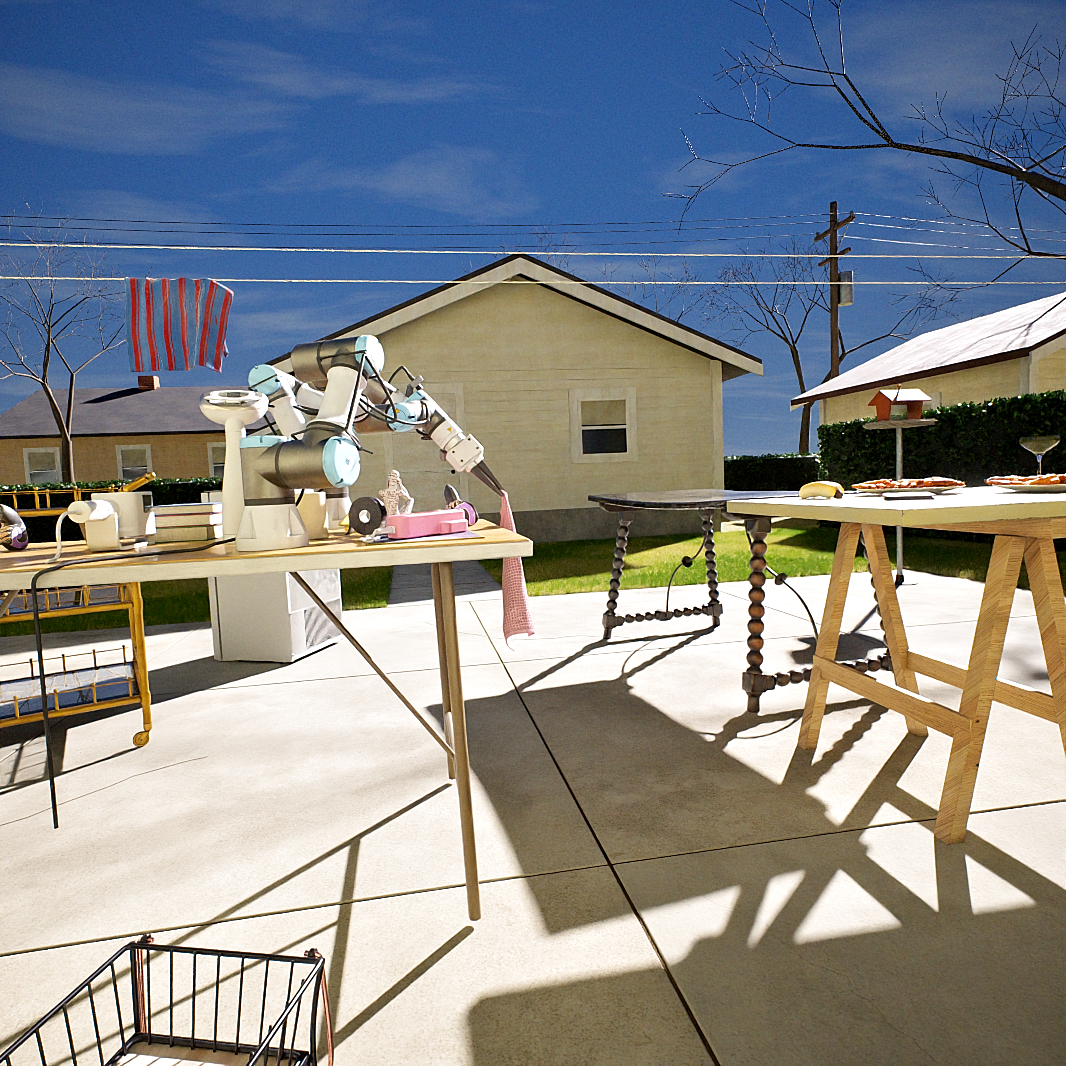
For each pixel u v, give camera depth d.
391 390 1.688
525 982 1.164
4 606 1.430
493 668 3.119
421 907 1.381
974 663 1.539
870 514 1.454
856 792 1.785
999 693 1.781
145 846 1.677
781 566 5.783
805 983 1.136
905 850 1.511
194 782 2.034
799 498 2.046
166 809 1.868
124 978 1.223
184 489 11.906
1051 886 1.367
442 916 1.350
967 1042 1.011
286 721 2.531
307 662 3.382
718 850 1.540
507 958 1.224
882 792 1.780
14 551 1.502
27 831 1.785
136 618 2.319
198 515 1.579
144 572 1.121
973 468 6.925
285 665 3.343
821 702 2.065
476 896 1.311
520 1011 1.101
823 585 4.921
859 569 5.551
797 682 2.459
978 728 1.519
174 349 2.675
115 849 1.670
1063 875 1.401
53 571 1.098
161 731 2.489
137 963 0.695
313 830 1.713
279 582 3.327
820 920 1.290
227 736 2.405
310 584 3.510
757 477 13.748
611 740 2.205
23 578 1.091
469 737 2.287
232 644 3.430
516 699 2.662
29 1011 1.157
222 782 2.024
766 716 2.359
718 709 2.449
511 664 3.171
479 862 1.534
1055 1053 0.988
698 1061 0.995
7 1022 1.136
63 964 1.268
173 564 1.128
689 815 1.701
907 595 4.413
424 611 4.602
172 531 1.570
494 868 1.508
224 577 3.410
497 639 3.688
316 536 1.446
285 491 1.261
